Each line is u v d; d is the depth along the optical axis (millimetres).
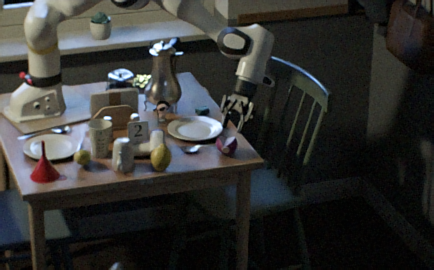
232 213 4203
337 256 4832
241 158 3949
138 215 4969
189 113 4267
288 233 4996
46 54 4119
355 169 5248
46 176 3772
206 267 4744
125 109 4116
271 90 4498
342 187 5250
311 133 5098
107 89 4415
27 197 3709
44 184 3761
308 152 4270
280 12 4806
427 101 4614
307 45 4919
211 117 4238
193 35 4700
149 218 4992
